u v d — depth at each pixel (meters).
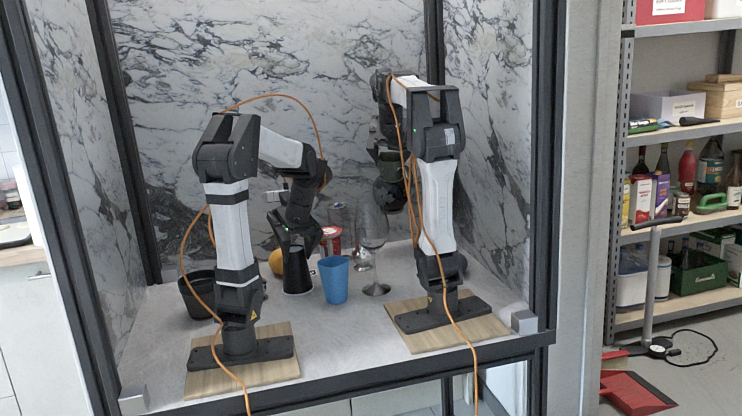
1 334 1.617
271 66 1.381
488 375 2.104
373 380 1.002
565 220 1.661
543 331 1.062
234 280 0.992
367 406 2.065
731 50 2.618
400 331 1.090
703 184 2.690
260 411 0.980
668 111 2.374
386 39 1.429
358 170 1.510
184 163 1.397
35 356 1.660
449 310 1.097
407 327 1.090
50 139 0.767
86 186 1.030
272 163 1.129
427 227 1.073
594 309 1.785
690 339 2.446
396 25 1.425
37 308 1.623
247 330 1.013
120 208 1.262
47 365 1.677
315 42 1.390
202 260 1.478
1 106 1.953
